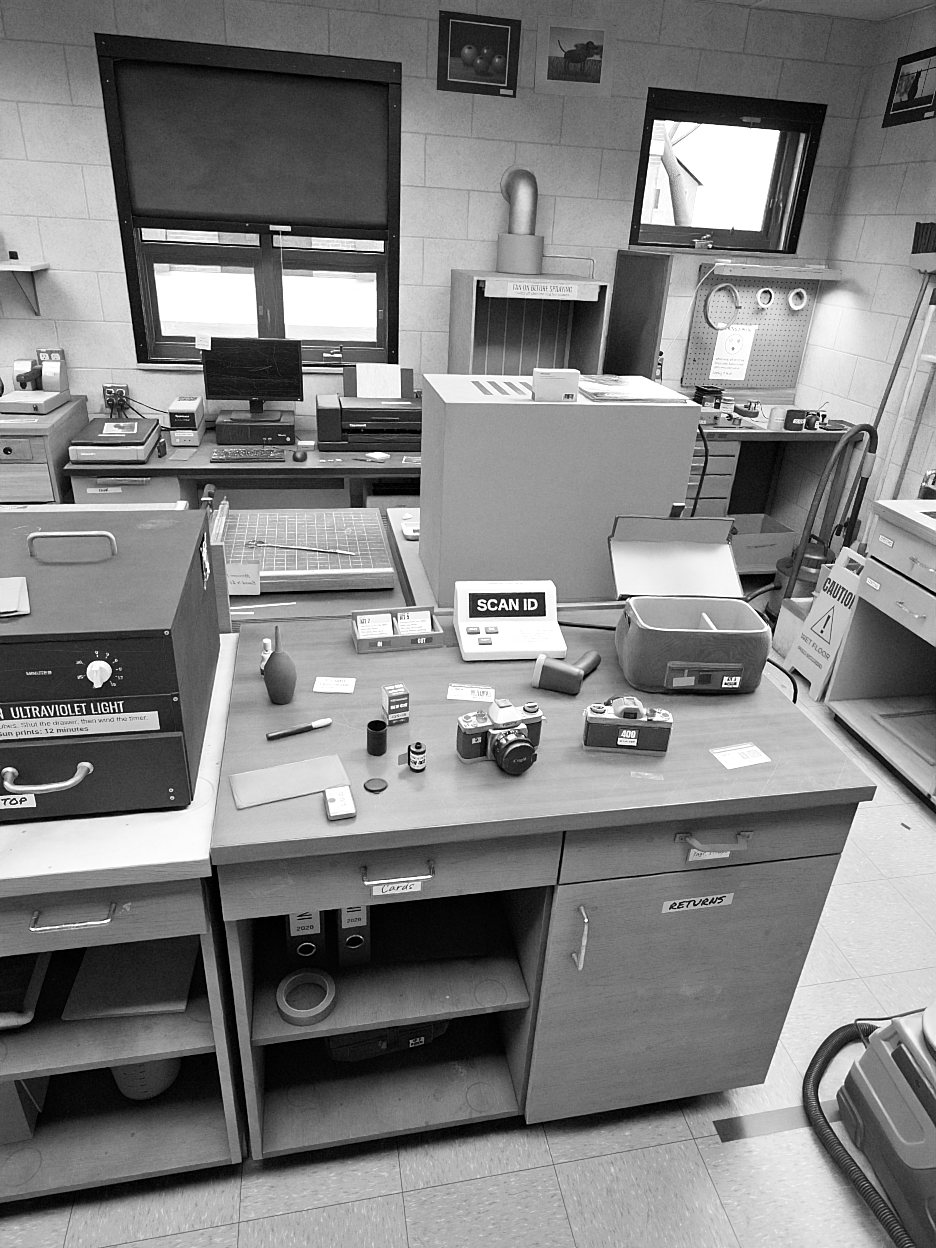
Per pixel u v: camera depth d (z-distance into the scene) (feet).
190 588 4.056
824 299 13.270
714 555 5.520
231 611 5.667
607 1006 4.726
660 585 5.348
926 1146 4.729
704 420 12.212
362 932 4.789
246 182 11.211
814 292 13.318
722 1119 5.541
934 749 9.305
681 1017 4.918
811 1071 5.792
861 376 12.467
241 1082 4.986
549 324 12.405
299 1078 5.252
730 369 13.632
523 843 4.007
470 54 10.944
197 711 4.121
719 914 4.550
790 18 11.513
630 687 5.002
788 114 12.094
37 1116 4.947
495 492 5.575
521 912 4.862
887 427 11.956
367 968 4.881
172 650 3.498
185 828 3.745
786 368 13.826
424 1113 5.088
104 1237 4.717
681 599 5.194
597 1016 4.750
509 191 11.617
